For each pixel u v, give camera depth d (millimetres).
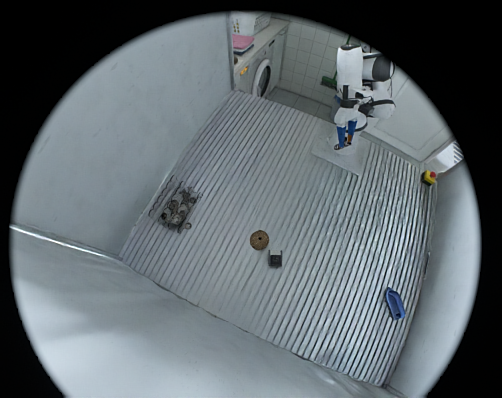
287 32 1601
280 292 894
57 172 482
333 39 1477
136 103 625
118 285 559
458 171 838
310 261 917
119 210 826
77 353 187
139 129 712
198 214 978
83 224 664
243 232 966
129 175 785
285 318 859
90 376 166
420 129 1710
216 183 1030
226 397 269
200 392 252
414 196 995
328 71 1841
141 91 615
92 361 190
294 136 1086
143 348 291
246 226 972
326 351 821
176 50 633
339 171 1029
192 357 364
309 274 915
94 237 745
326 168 1034
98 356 206
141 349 285
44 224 503
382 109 699
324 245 934
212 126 1113
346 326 844
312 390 448
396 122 1817
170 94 755
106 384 172
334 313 871
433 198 993
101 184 670
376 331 833
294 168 1047
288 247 934
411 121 1698
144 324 395
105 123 556
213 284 898
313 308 867
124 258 930
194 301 881
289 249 931
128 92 567
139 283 735
